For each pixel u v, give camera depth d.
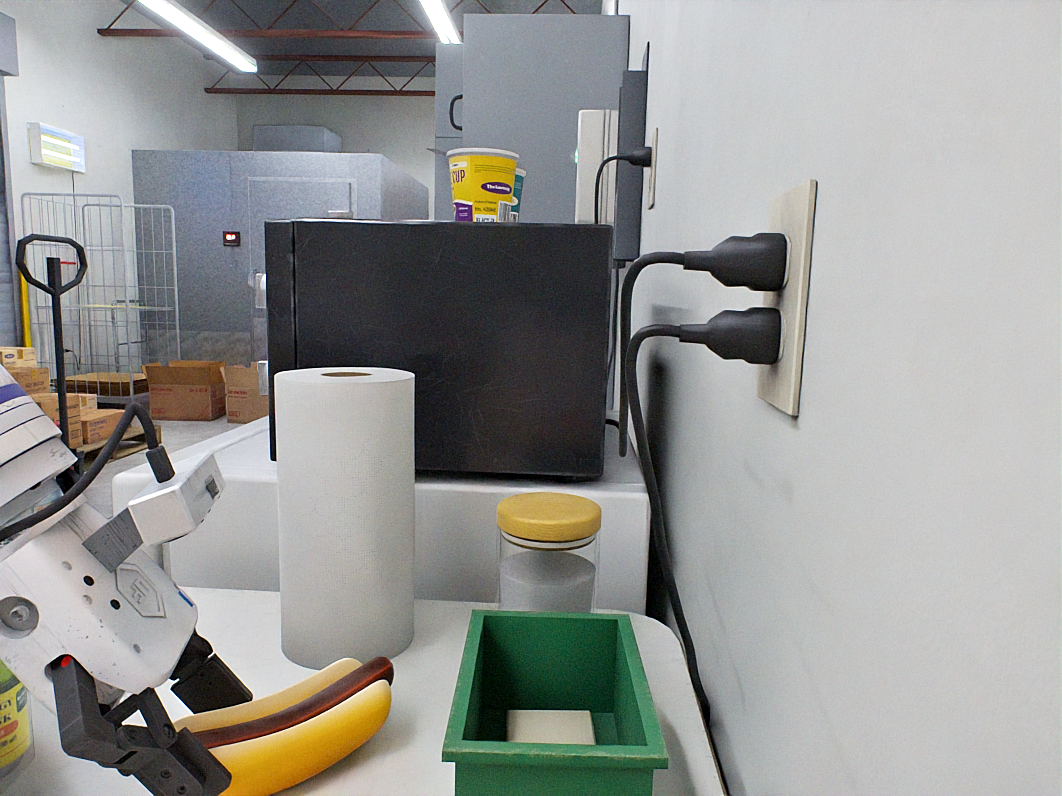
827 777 0.306
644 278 1.253
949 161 0.223
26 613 0.349
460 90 3.152
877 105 0.279
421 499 0.755
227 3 6.613
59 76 5.894
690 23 0.801
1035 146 0.180
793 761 0.352
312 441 0.546
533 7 6.506
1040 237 0.177
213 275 6.978
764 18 0.464
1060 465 0.167
